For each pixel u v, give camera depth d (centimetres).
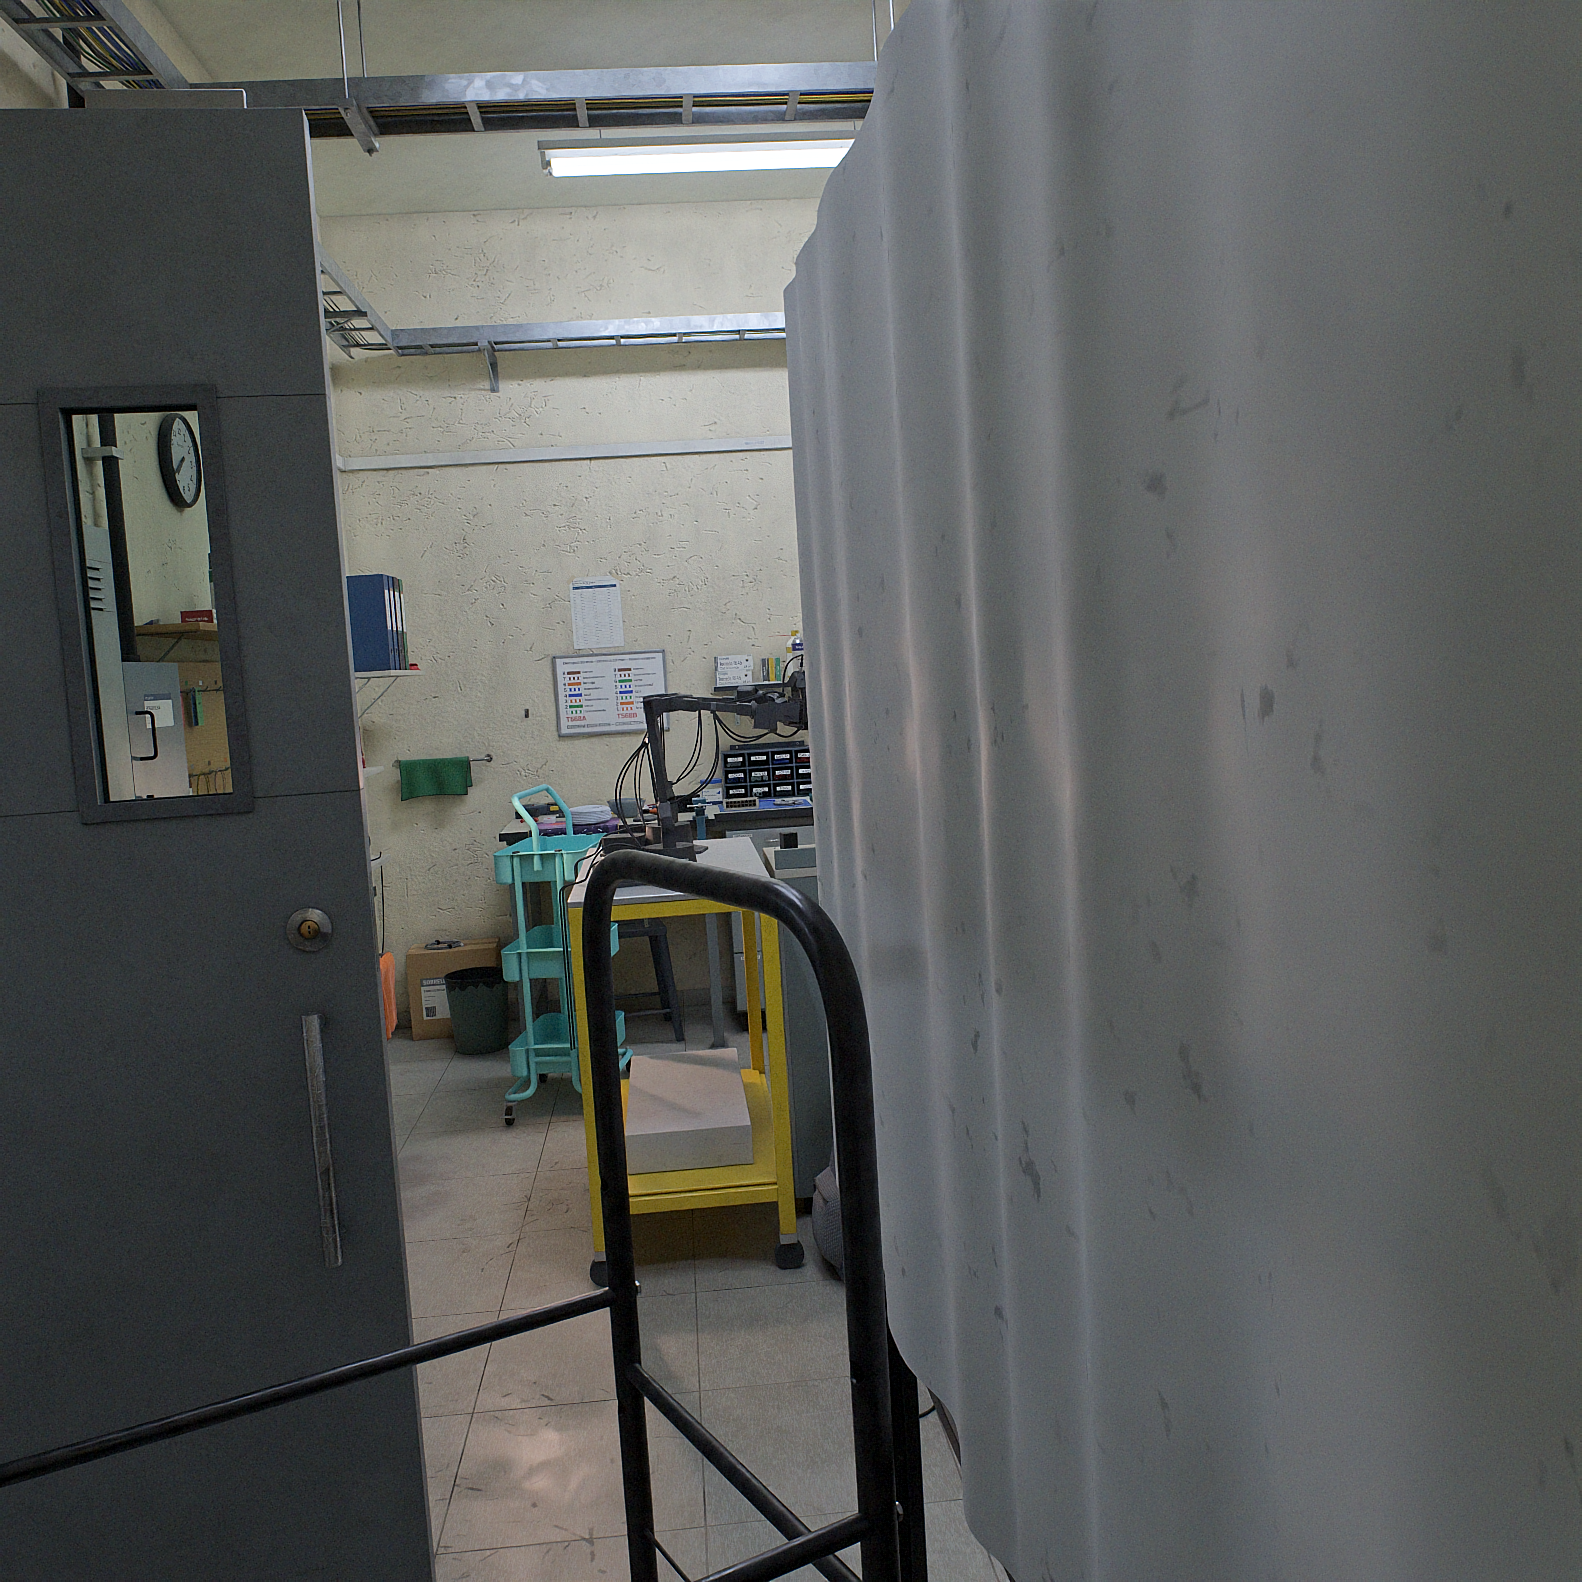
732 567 588.8
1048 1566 79.8
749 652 592.3
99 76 293.0
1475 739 33.9
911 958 113.0
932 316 88.5
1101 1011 63.9
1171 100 51.5
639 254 575.2
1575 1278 32.3
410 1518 172.7
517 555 581.2
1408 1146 37.6
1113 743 61.1
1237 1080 52.7
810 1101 360.2
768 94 329.0
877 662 115.8
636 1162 341.3
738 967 544.9
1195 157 49.8
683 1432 133.6
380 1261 169.7
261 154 157.9
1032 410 70.3
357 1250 169.1
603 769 591.3
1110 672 60.9
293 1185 167.2
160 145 156.0
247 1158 166.0
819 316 134.8
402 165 513.1
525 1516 240.7
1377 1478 40.5
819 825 158.0
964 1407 96.7
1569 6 29.8
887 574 111.2
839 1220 321.2
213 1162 165.3
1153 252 54.2
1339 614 39.8
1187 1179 57.5
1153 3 52.3
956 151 78.4
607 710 588.3
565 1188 395.4
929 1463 249.4
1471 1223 35.2
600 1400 278.2
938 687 92.2
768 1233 355.5
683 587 587.8
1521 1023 33.2
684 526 585.8
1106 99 57.3
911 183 90.5
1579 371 30.3
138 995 162.5
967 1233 94.0
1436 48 33.5
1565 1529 33.0
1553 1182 32.7
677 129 495.6
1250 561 46.8
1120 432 58.4
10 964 159.7
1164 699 56.3
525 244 571.2
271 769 163.2
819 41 431.6
